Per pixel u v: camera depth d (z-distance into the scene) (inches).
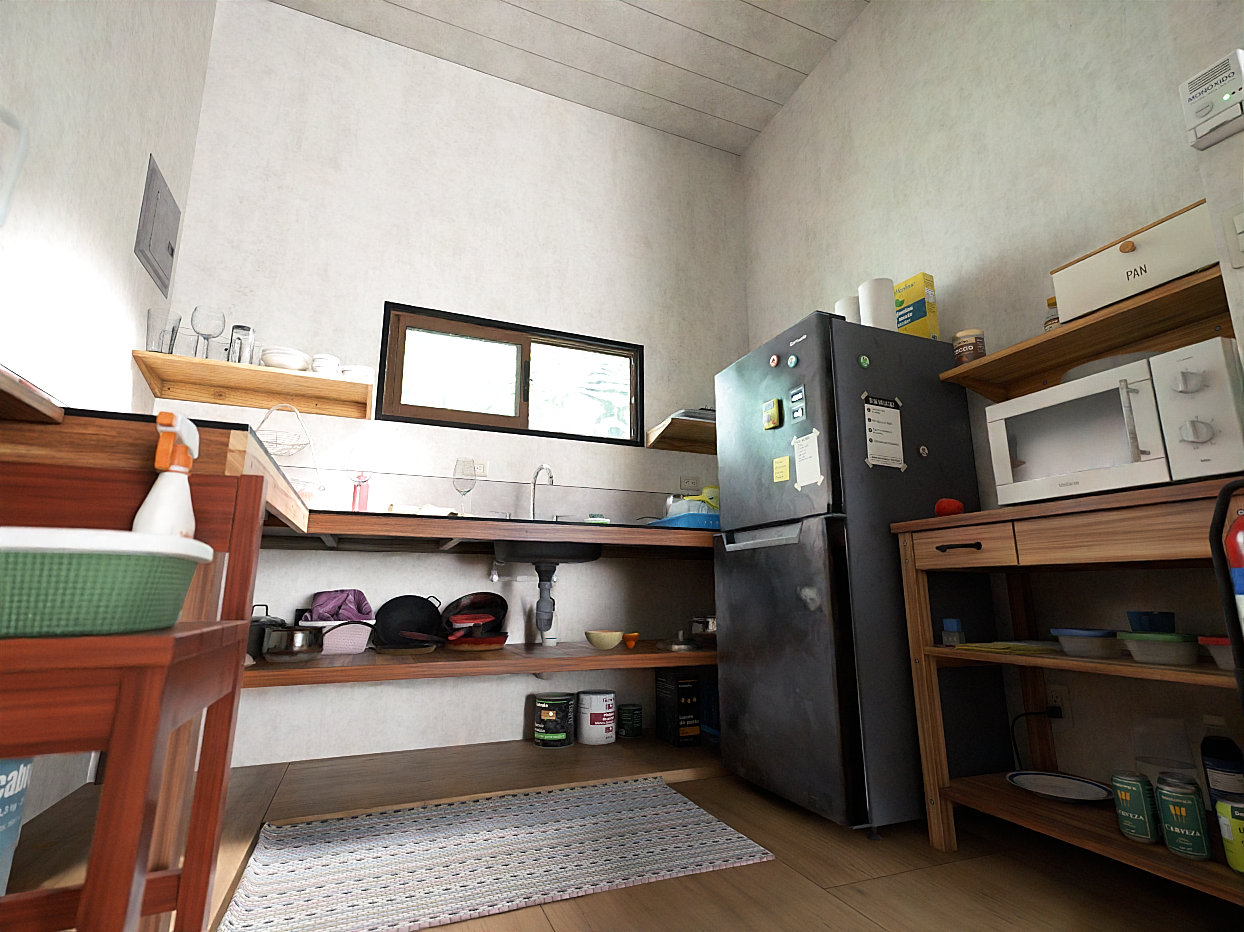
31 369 58.59
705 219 136.19
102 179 69.35
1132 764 62.61
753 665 76.38
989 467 79.15
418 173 112.15
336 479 96.41
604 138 129.79
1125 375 49.75
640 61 118.83
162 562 21.91
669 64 119.52
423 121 114.53
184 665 22.72
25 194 55.71
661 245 130.17
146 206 81.08
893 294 81.40
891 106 100.52
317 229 103.26
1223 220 43.46
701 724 107.05
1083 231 70.98
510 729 99.61
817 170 116.93
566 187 123.81
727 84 124.10
